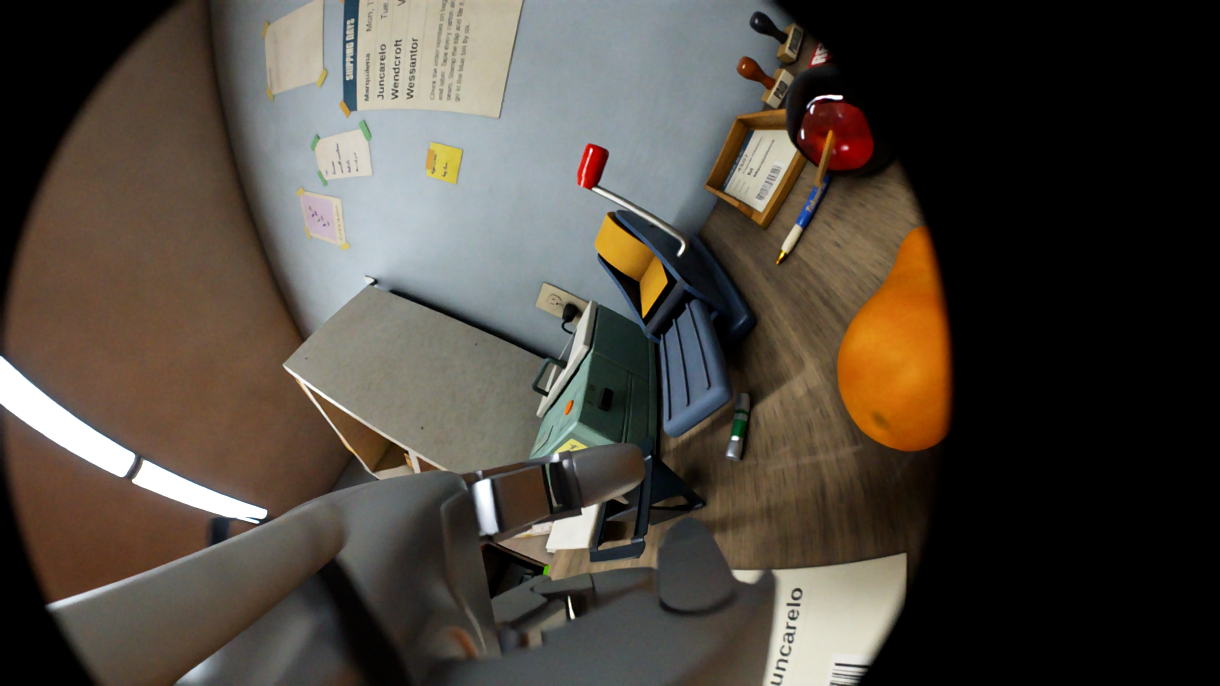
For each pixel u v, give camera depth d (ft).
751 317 0.481
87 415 0.957
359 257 2.378
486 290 2.065
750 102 0.352
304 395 5.529
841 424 0.176
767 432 0.370
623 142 0.877
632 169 0.962
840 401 0.186
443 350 2.081
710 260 0.728
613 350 1.080
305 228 2.334
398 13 0.572
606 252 0.938
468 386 1.922
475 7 0.514
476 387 1.926
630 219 0.821
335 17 0.565
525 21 0.536
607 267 0.960
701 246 0.816
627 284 0.908
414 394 1.827
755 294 0.505
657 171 0.898
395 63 0.866
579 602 0.285
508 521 0.255
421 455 1.596
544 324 2.054
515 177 1.294
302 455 6.181
